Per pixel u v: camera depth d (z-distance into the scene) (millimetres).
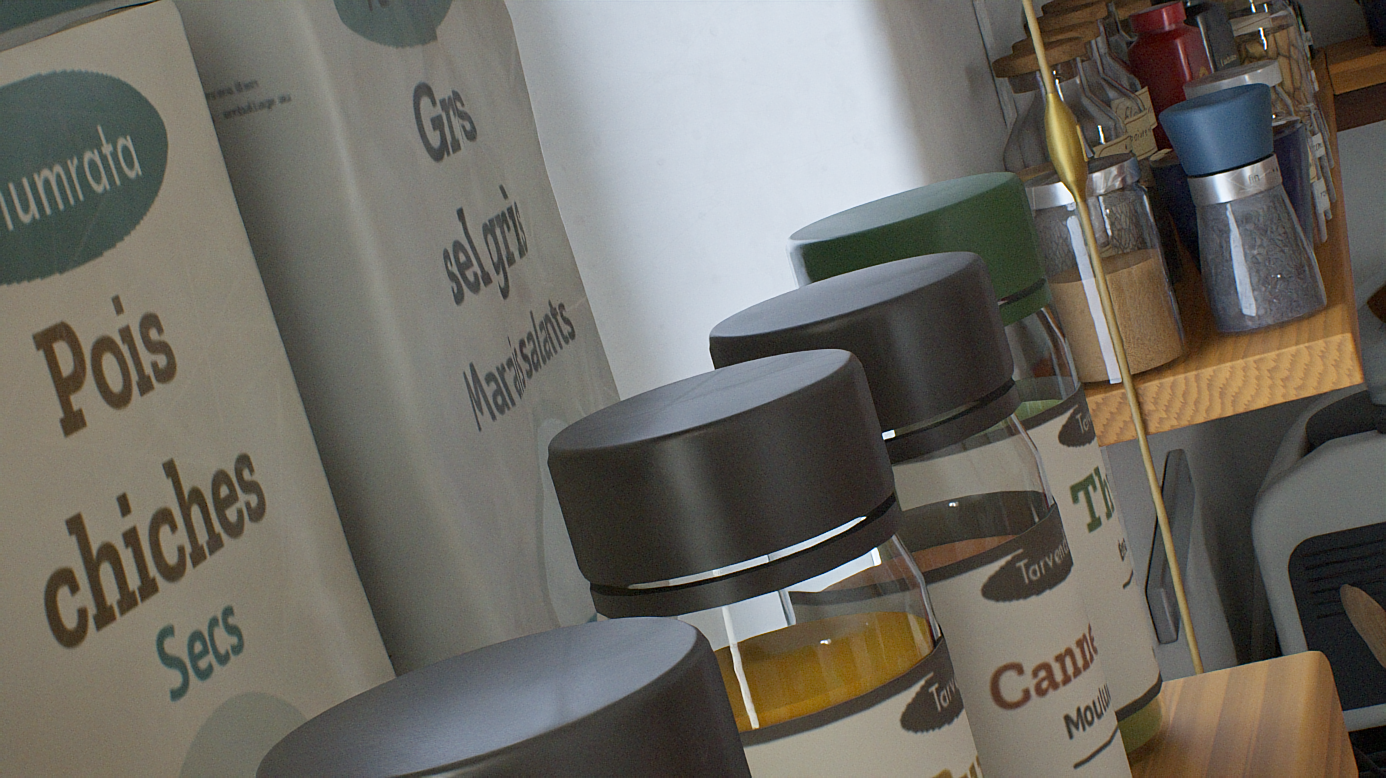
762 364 424
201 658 410
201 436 425
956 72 1922
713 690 279
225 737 412
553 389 558
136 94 434
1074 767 461
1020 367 1874
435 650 485
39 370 387
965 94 1937
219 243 448
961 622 453
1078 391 551
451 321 501
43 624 378
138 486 404
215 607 417
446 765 263
